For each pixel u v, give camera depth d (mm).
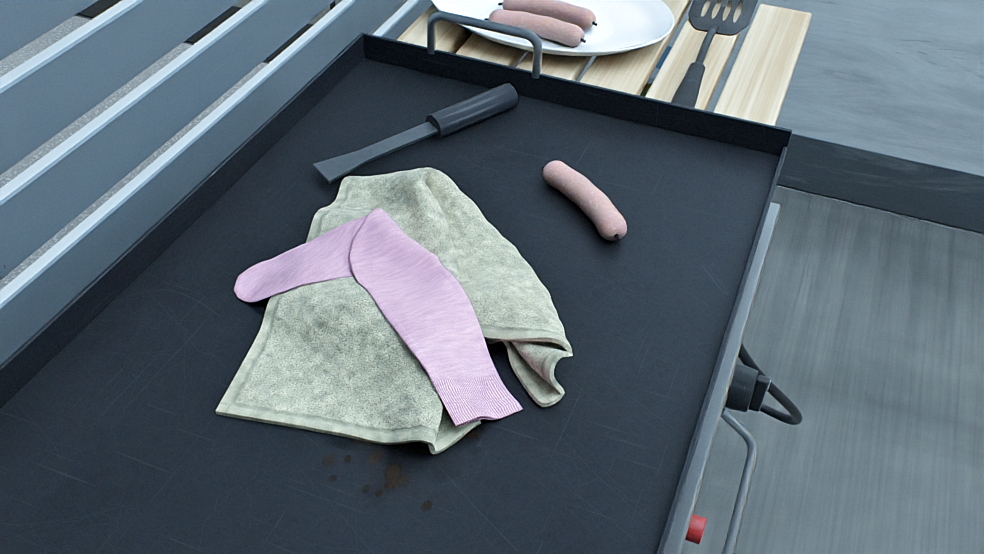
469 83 1060
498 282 781
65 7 811
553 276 826
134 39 900
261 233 856
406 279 777
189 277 810
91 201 905
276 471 666
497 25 1002
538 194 913
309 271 787
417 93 1040
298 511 642
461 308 744
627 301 806
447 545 627
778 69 1116
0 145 786
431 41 1042
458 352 720
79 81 849
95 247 928
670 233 875
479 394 710
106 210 936
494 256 820
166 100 968
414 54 1063
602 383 736
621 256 849
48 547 617
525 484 664
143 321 770
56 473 659
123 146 926
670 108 987
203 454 675
